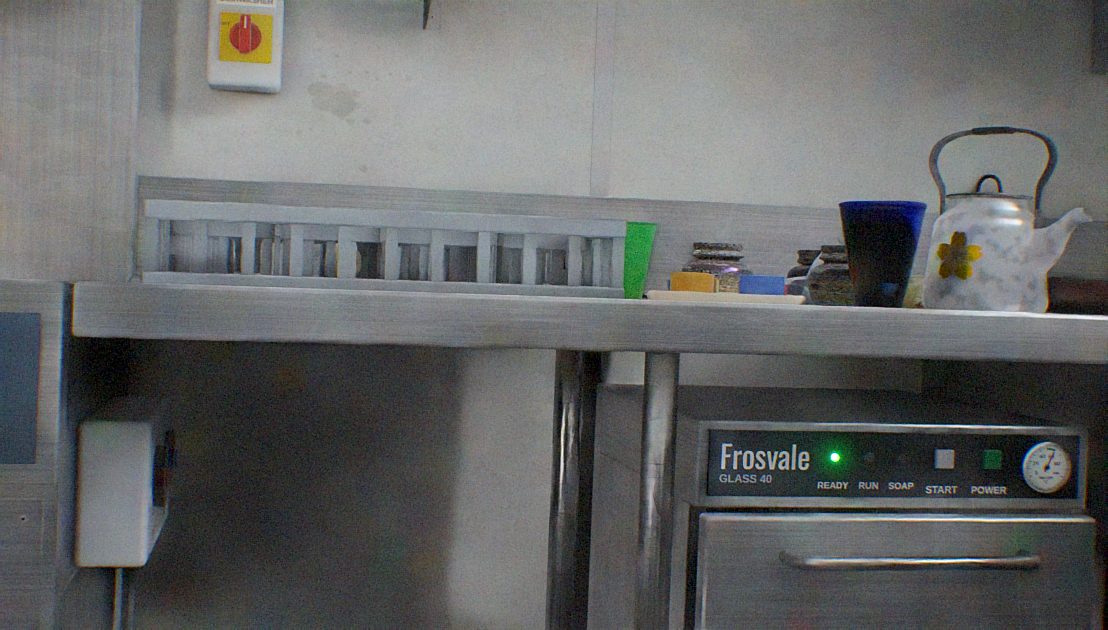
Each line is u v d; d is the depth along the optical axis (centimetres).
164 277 147.8
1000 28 229.9
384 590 214.1
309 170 210.5
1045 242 169.1
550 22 216.5
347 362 212.2
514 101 215.8
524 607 218.1
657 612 158.8
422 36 213.0
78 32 195.0
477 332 150.1
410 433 214.2
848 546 161.5
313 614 212.3
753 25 222.3
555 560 210.1
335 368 211.9
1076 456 169.7
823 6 224.4
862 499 165.1
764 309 155.9
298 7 209.6
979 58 229.4
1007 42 230.2
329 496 212.3
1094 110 233.3
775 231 221.6
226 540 209.7
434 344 149.5
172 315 144.4
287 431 210.9
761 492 162.6
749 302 161.0
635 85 219.1
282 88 209.4
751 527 159.4
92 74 195.4
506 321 150.7
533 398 217.5
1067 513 173.0
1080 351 162.9
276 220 149.7
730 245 185.6
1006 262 169.2
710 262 185.3
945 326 159.8
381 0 211.7
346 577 213.0
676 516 168.8
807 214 222.5
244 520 210.1
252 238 149.5
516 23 215.5
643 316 153.4
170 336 144.5
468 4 214.1
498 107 215.4
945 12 228.1
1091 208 233.7
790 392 208.1
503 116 215.5
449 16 213.6
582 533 219.1
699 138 221.2
